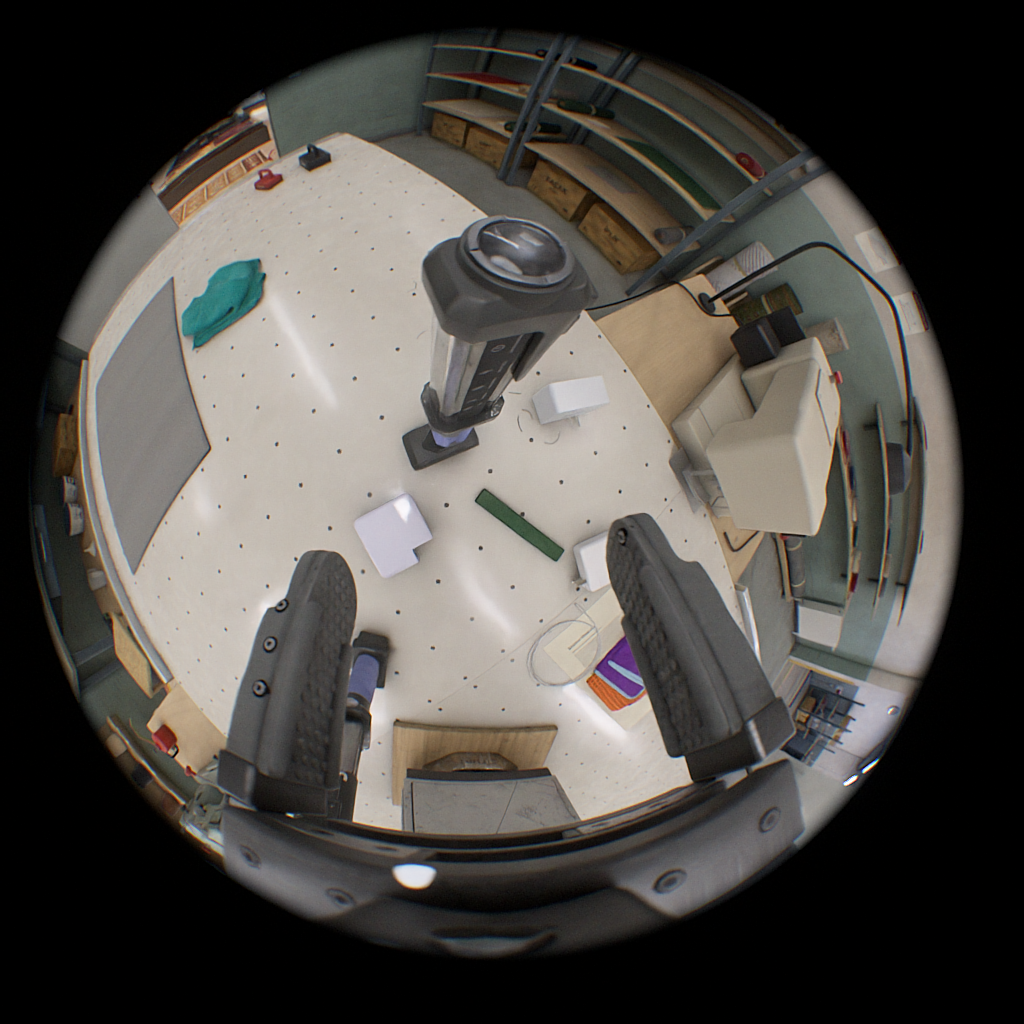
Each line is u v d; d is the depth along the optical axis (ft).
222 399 1.082
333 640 0.237
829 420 0.860
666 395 1.616
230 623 1.081
